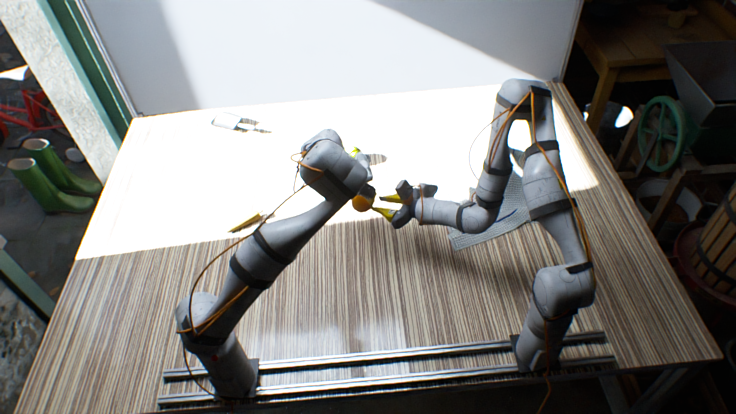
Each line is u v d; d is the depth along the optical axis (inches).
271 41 72.15
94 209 109.67
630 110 105.21
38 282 96.60
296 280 56.46
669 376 54.13
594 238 58.47
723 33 83.81
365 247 59.23
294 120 76.87
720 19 84.82
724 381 70.51
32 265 99.58
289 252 35.35
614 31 85.71
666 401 56.89
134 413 46.89
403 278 55.95
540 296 39.72
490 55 76.55
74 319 54.24
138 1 66.32
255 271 35.49
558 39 75.33
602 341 49.57
